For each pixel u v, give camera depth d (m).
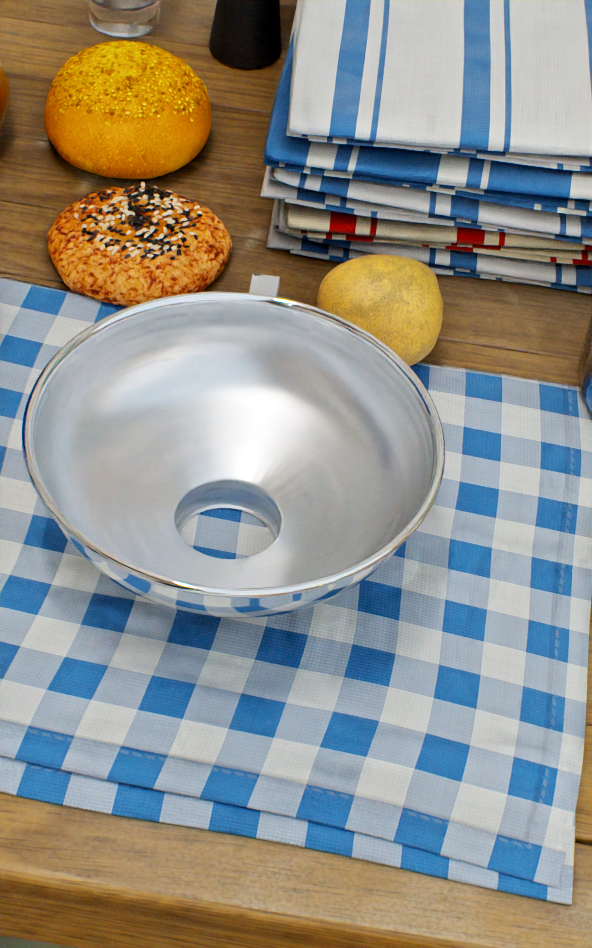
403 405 0.640
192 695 0.603
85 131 0.776
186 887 0.557
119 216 0.746
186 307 0.654
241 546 0.650
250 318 0.660
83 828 0.568
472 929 0.556
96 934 0.573
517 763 0.595
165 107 0.779
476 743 0.599
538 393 0.718
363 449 0.650
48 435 0.623
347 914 0.556
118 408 0.651
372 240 0.750
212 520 0.657
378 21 0.773
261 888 0.559
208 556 0.626
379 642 0.626
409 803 0.581
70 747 0.584
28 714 0.591
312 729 0.597
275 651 0.619
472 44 0.767
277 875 0.563
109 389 0.650
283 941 0.562
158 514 0.635
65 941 0.579
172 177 0.796
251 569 0.621
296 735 0.595
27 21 0.868
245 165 0.806
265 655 0.617
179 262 0.734
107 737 0.588
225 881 0.560
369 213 0.740
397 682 0.614
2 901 0.566
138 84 0.781
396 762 0.591
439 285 0.762
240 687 0.607
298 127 0.716
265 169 0.806
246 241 0.770
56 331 0.718
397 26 0.772
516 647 0.628
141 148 0.775
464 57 0.759
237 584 0.611
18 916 0.572
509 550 0.659
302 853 0.569
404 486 0.631
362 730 0.599
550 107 0.734
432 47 0.763
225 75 0.852
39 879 0.556
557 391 0.720
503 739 0.601
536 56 0.765
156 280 0.727
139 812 0.572
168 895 0.555
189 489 0.647
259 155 0.812
